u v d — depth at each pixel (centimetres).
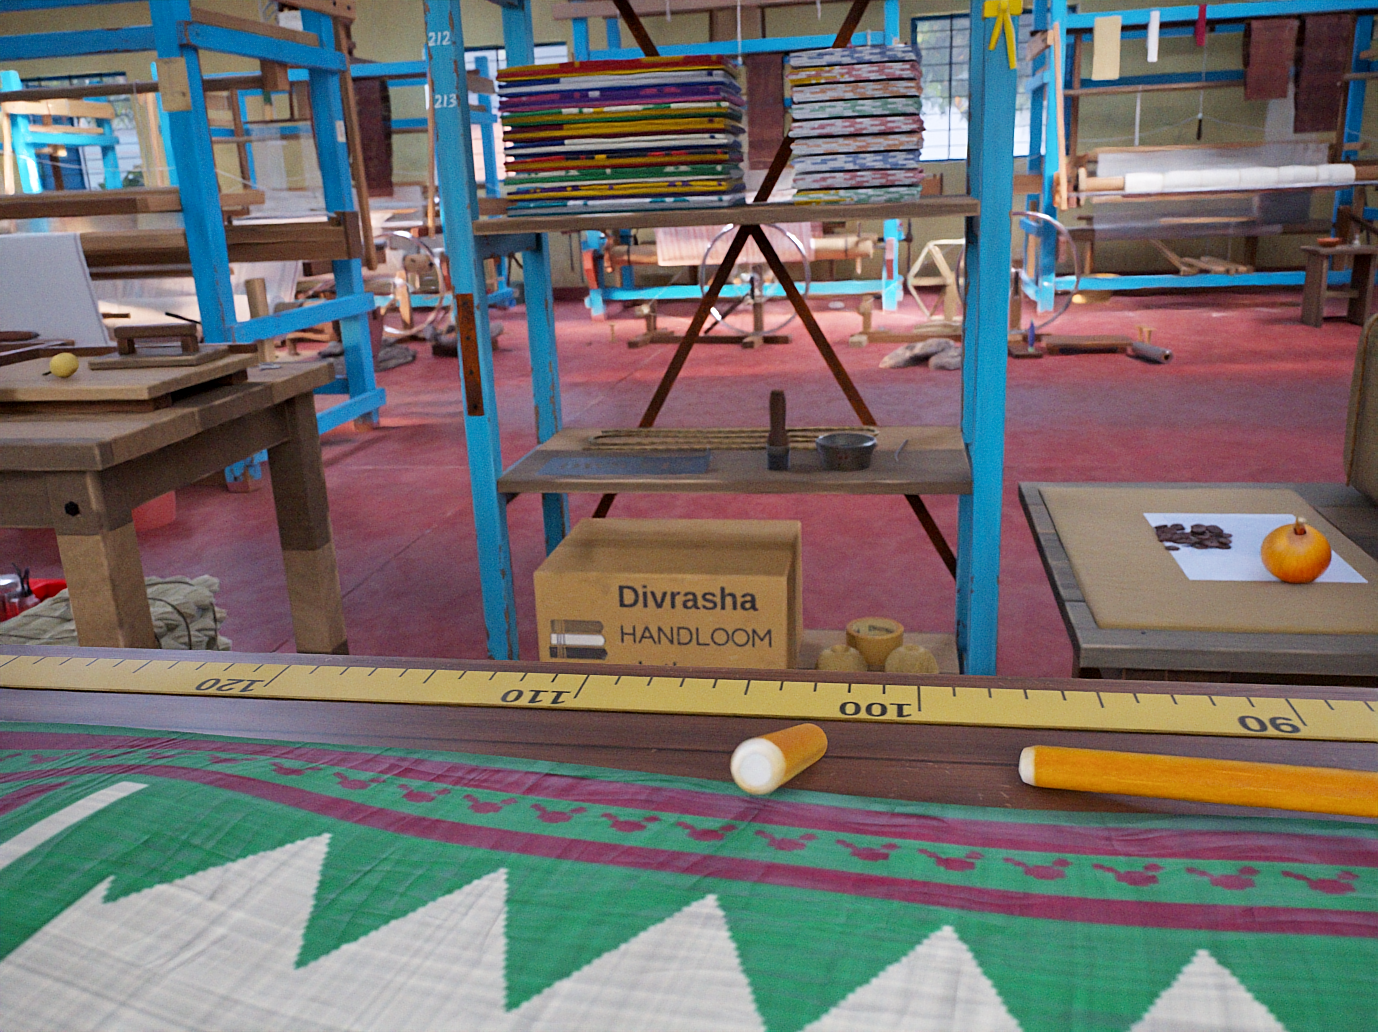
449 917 24.1
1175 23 722.5
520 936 23.4
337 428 481.2
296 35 414.6
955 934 22.8
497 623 180.3
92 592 132.0
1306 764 28.7
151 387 138.8
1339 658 125.3
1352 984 21.0
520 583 284.6
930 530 202.7
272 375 164.7
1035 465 372.1
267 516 354.3
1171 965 21.7
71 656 39.2
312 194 838.6
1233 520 170.2
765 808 27.7
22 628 161.0
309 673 36.7
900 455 177.3
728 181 166.4
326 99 436.4
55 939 22.6
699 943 22.9
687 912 23.9
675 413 479.8
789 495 350.8
